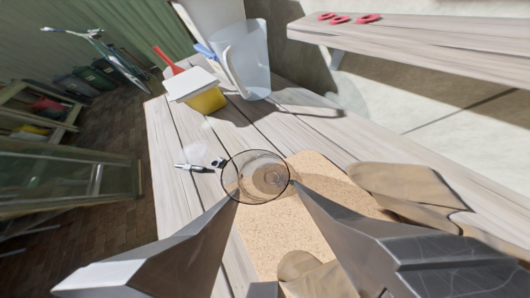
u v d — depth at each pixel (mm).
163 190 219
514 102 107
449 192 126
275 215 155
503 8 86
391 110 190
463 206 118
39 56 2270
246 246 145
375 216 134
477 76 84
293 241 138
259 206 165
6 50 2086
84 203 777
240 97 316
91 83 2888
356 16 139
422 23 104
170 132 304
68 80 2458
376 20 124
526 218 114
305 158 185
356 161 173
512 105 108
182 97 224
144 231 952
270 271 129
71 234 1082
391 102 183
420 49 96
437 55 91
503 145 127
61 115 2047
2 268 1054
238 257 146
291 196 162
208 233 61
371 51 120
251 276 135
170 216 191
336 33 134
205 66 589
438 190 128
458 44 83
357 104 230
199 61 642
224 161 222
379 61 161
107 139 1787
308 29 155
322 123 219
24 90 2007
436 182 131
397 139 176
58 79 2378
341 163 176
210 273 57
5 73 2208
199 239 55
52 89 2269
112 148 1634
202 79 238
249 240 147
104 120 2134
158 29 1376
